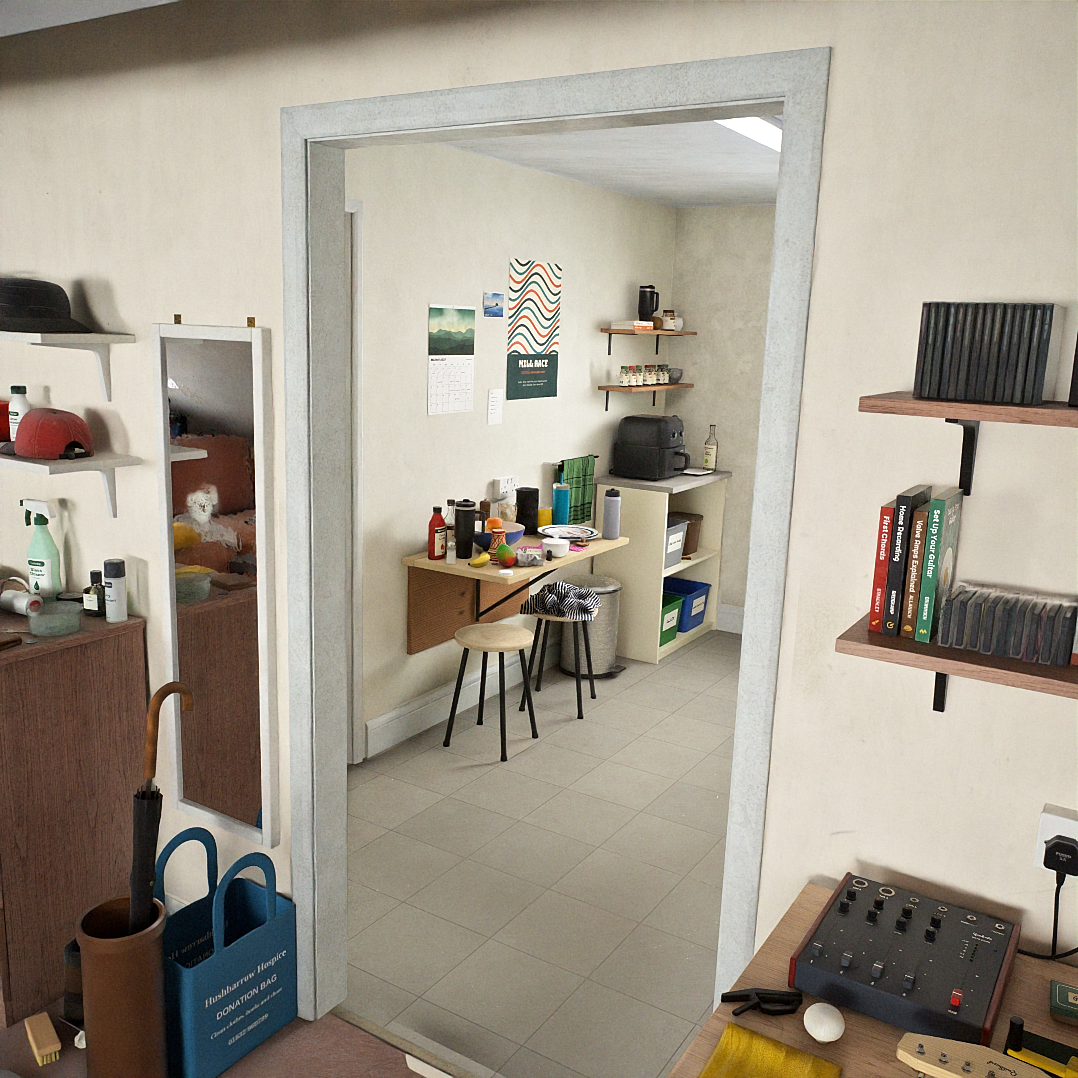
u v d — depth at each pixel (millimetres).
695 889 3068
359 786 3664
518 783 3733
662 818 3505
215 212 2211
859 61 1468
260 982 2322
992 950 1400
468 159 3948
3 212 2621
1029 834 1503
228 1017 2251
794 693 1666
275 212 2117
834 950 1387
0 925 2323
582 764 3914
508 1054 2347
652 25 1624
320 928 2402
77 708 2414
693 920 2906
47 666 2333
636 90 1639
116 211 2385
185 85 2201
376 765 3841
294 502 2194
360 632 3764
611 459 5285
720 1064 1221
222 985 2222
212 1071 2230
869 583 1573
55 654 2346
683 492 5707
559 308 4653
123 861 2587
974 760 1529
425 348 3883
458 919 2870
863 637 1409
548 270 4530
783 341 1573
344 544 2291
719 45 1572
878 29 1448
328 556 2253
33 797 2348
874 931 1435
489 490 4378
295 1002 2431
